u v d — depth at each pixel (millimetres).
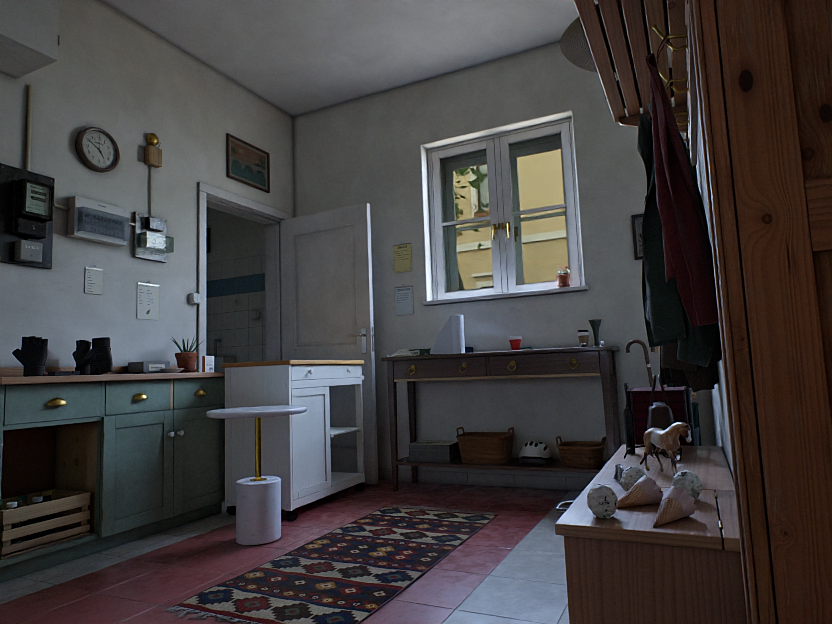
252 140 4294
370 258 4118
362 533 2752
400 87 4334
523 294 3755
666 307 1578
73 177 2998
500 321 3840
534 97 3860
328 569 2264
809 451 752
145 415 2864
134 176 3336
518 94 3912
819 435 748
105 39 3236
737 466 848
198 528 2984
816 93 788
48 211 2771
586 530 1127
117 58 3297
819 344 756
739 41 827
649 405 2256
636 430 2270
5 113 2718
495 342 3844
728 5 837
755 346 788
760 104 809
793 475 757
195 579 2225
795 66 802
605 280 3562
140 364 3108
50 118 2913
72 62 3045
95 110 3144
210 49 3750
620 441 3427
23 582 2266
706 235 1359
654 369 3398
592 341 3567
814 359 757
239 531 2671
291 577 2193
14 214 2672
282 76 4123
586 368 3241
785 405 767
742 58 823
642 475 1374
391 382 3781
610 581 1109
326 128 4612
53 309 2848
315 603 1933
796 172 783
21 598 2096
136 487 2794
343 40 3707
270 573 2247
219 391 3344
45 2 2602
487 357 3507
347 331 4138
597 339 3454
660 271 1601
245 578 2199
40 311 2791
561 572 2148
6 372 2612
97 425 2676
